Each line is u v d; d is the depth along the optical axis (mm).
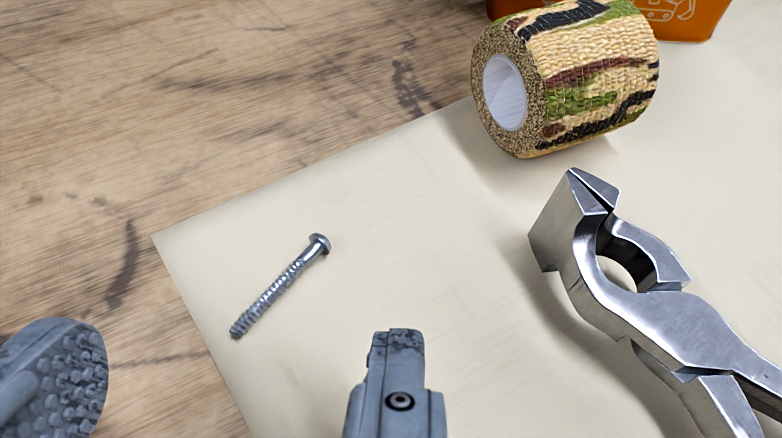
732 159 223
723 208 209
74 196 192
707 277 190
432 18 263
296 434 152
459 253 189
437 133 221
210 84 228
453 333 172
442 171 209
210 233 187
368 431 90
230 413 154
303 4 263
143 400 155
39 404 109
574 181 163
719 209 208
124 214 189
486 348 170
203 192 196
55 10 247
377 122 222
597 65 182
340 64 240
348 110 225
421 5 269
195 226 188
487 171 211
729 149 227
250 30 249
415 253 188
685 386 153
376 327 172
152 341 164
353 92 231
